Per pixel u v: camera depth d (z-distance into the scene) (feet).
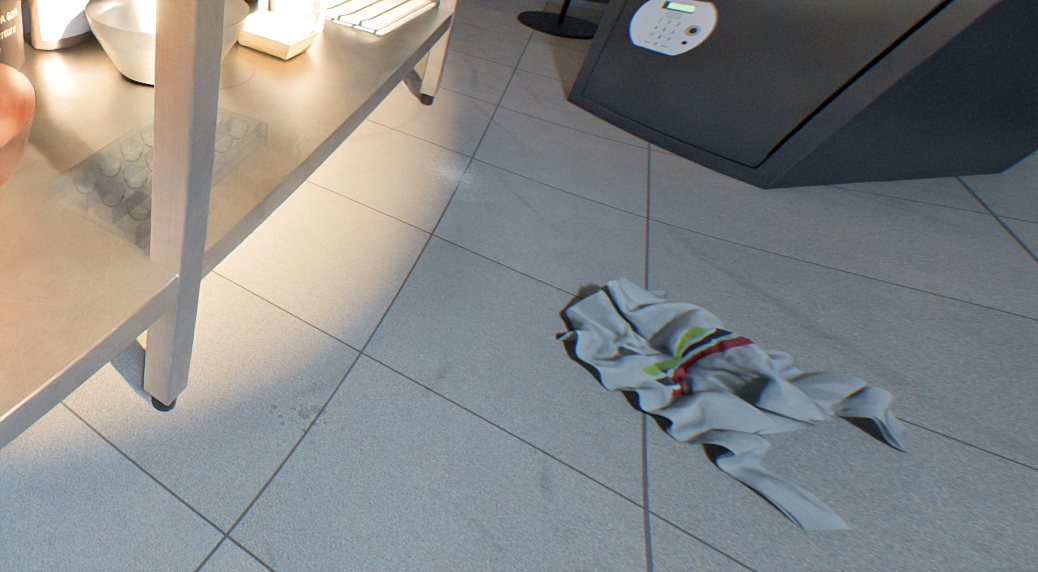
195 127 1.471
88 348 1.530
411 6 3.743
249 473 1.921
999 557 1.547
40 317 1.640
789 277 2.402
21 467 2.032
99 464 2.023
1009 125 2.771
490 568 1.517
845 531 1.587
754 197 2.909
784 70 2.853
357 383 2.190
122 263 1.811
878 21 2.596
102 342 1.557
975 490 1.685
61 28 3.333
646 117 3.484
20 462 2.051
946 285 2.346
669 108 3.343
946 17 2.452
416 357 2.251
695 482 1.685
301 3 3.315
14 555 1.732
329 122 2.469
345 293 2.639
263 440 2.032
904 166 2.900
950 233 2.612
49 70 3.153
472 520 1.637
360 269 2.766
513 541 1.571
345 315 2.520
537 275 2.545
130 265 1.800
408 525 1.655
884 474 1.716
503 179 3.276
